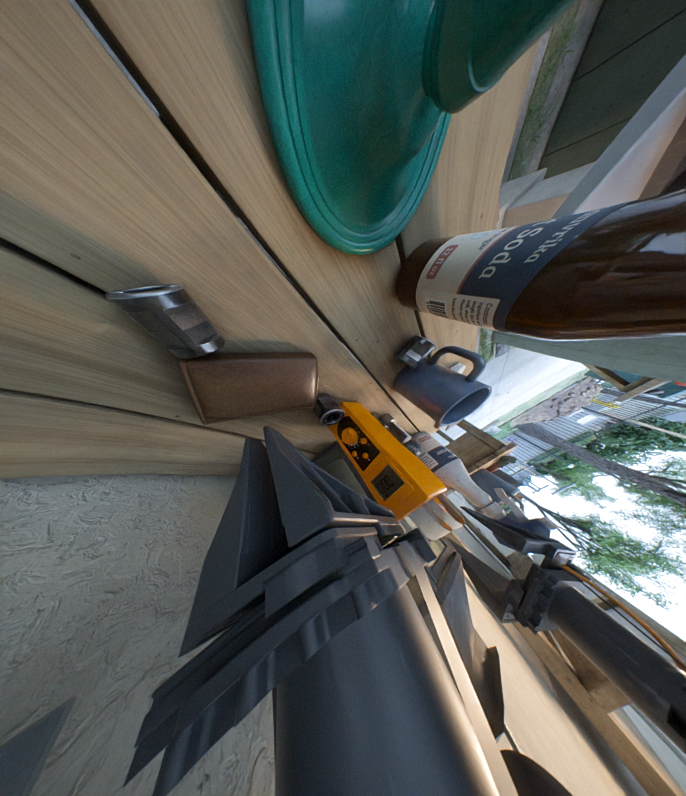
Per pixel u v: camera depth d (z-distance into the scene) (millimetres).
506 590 277
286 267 136
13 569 157
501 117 141
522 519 368
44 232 97
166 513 220
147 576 184
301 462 121
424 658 72
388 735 61
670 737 223
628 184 203
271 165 108
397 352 248
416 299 166
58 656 149
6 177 90
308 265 140
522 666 580
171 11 86
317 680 67
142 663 163
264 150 105
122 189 97
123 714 153
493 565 1234
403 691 65
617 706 557
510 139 151
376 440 213
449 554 266
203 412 159
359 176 109
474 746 67
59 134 88
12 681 141
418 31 80
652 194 216
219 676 61
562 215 202
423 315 223
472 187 157
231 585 72
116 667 157
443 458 447
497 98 135
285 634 59
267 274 133
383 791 58
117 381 141
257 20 88
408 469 182
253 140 102
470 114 133
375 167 104
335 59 92
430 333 250
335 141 102
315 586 66
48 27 82
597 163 190
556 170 883
